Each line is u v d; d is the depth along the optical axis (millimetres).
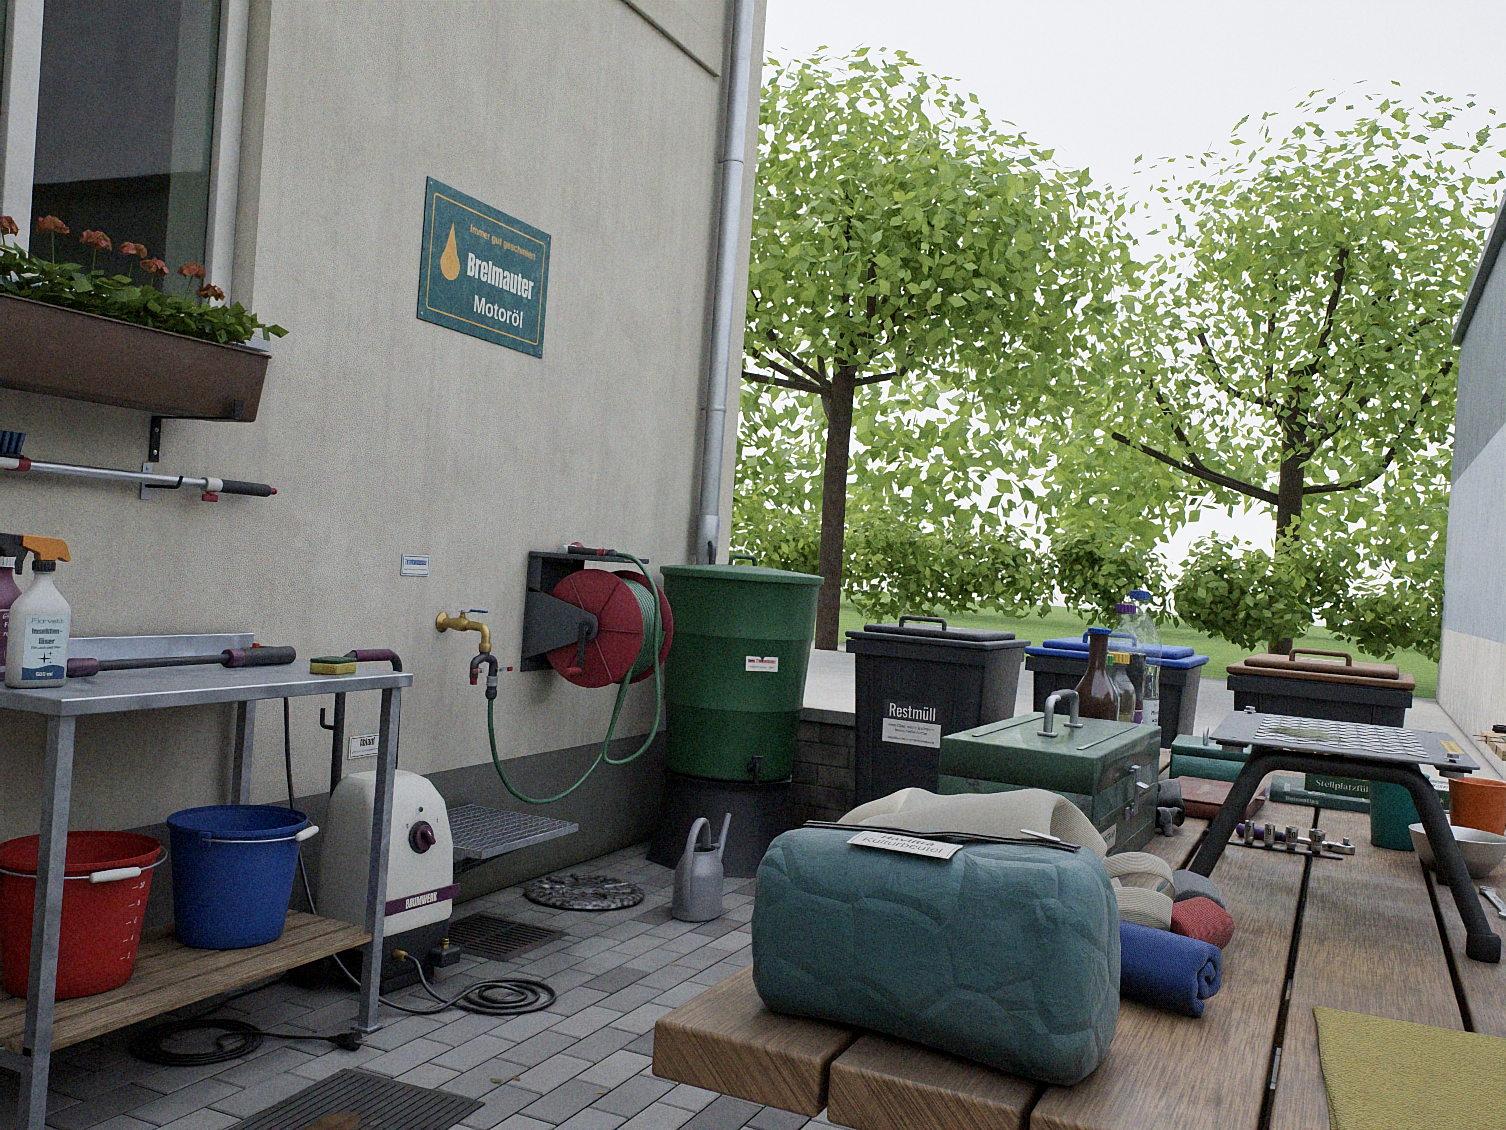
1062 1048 814
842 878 894
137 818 2907
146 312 2636
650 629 4158
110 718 2827
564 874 4429
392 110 3508
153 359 2603
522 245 4069
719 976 3459
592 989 3295
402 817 3176
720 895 4032
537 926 3781
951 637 4233
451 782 3919
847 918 888
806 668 4791
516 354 4082
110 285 2540
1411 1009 1052
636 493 4813
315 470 3330
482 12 3830
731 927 3928
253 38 3134
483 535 3985
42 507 2652
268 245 3145
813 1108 853
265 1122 2421
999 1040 833
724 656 4567
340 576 3435
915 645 4255
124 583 2837
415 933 3200
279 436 3213
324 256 3314
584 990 3275
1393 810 1734
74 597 2730
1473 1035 987
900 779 4289
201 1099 2515
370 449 3509
